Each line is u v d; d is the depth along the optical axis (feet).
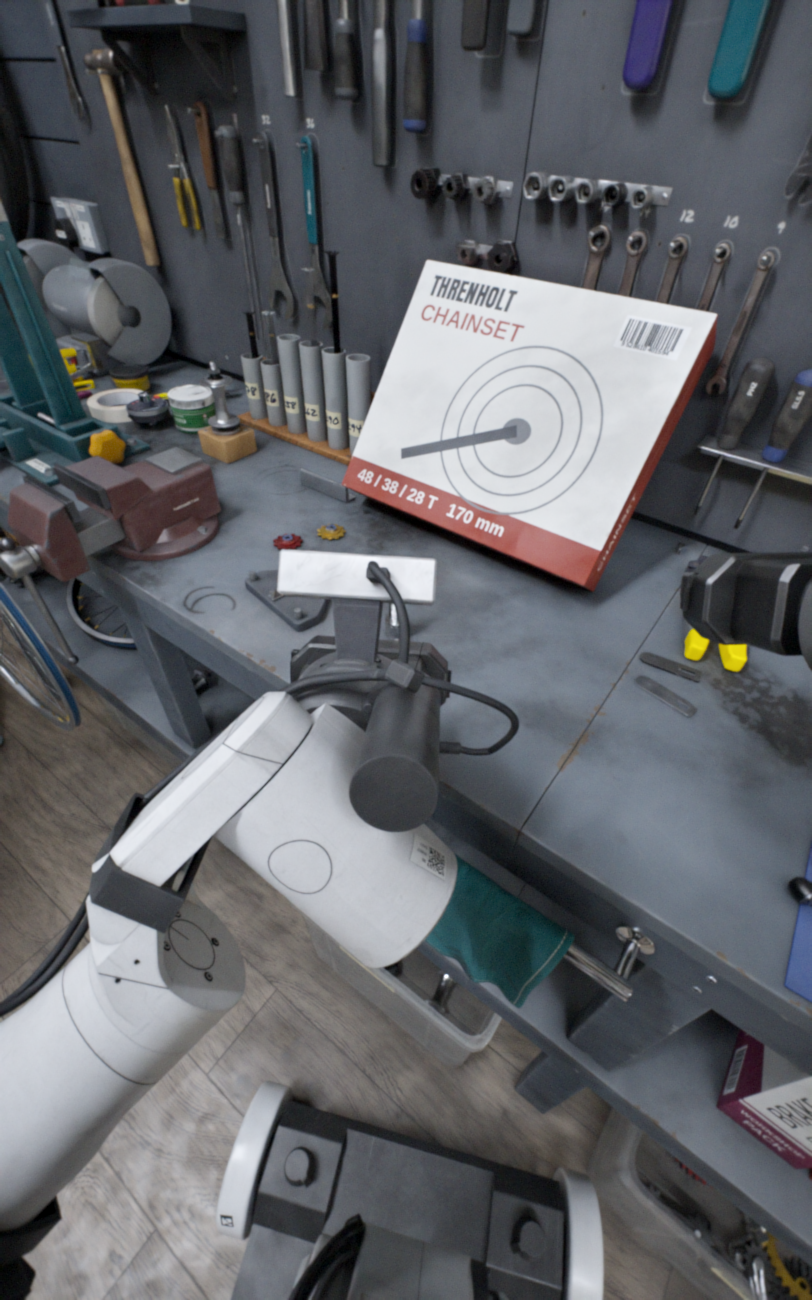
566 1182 2.934
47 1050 0.714
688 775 1.798
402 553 2.631
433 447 2.545
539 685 2.056
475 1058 3.734
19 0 3.446
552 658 2.161
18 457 3.056
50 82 3.663
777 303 2.082
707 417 2.426
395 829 0.709
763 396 2.193
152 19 2.582
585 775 1.783
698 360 2.113
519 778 1.766
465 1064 3.709
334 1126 2.972
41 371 2.864
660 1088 2.461
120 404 3.762
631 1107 2.439
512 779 1.762
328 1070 3.659
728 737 1.915
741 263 2.079
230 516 2.807
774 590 0.987
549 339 2.307
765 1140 2.308
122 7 2.638
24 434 3.030
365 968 3.390
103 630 4.419
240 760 0.701
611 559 2.659
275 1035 3.785
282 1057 3.699
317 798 0.734
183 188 3.419
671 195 2.090
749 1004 1.452
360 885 0.746
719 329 2.229
